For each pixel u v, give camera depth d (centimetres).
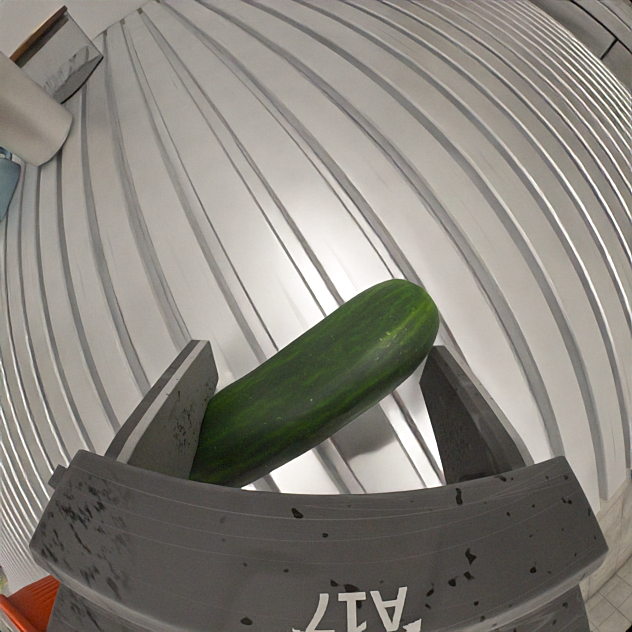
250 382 8.9
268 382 8.5
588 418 10.6
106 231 13.4
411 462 10.8
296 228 12.3
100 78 16.3
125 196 13.7
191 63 14.7
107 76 17.2
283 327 11.8
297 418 7.7
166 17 17.1
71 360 12.8
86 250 13.4
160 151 13.7
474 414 6.0
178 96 14.2
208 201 12.8
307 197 12.4
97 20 16.7
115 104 15.1
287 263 12.1
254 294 12.1
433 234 11.7
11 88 6.7
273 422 7.8
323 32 14.0
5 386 13.4
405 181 12.1
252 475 8.0
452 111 12.3
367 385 7.7
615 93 11.5
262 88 14.0
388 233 11.9
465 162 12.3
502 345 10.9
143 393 12.4
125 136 14.2
